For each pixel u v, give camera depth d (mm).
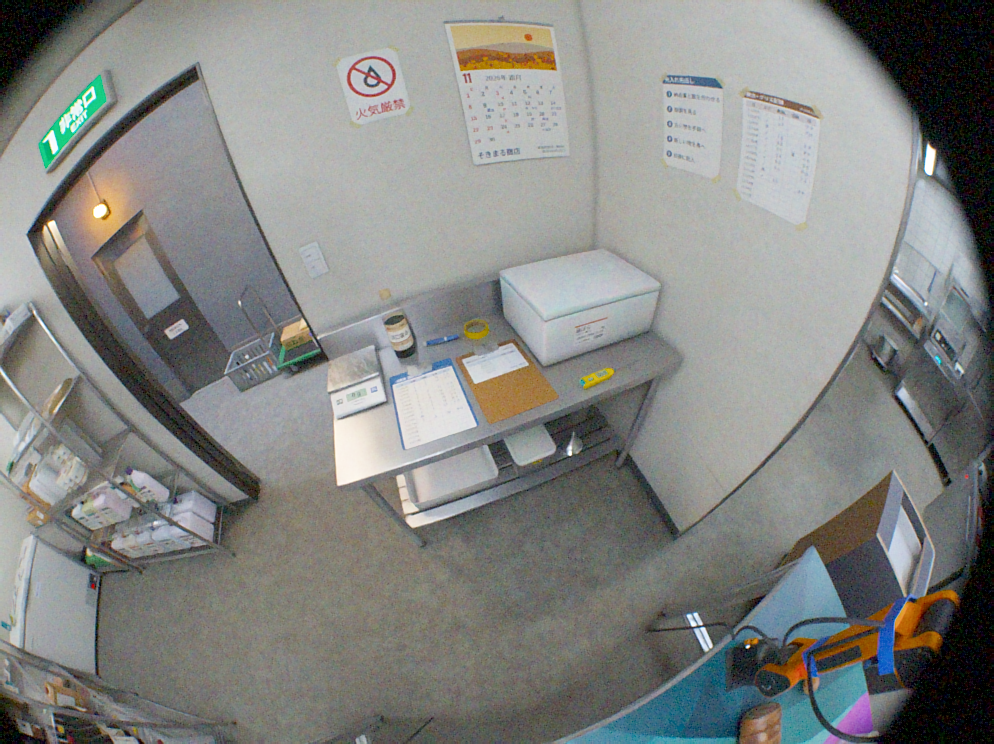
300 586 1354
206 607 1264
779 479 1136
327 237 884
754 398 628
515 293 976
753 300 541
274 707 881
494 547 1370
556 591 1172
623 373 897
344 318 1114
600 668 889
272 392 2496
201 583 1376
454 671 1007
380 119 659
